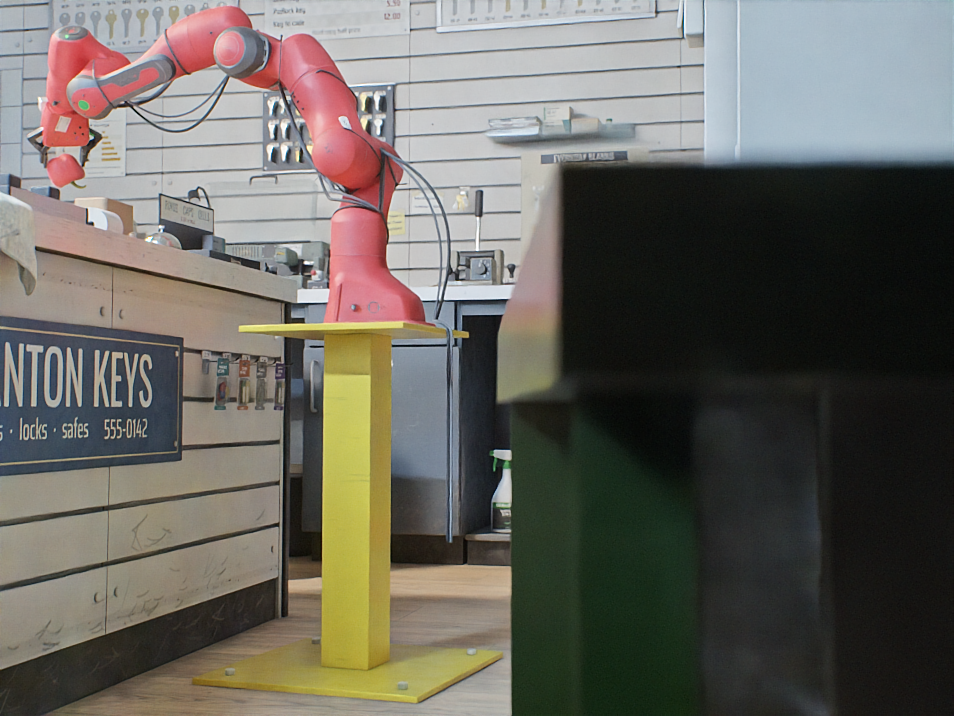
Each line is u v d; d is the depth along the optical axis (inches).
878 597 14.31
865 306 11.39
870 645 14.29
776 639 13.50
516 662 35.60
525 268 18.03
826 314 11.39
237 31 103.13
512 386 23.83
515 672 35.62
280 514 126.18
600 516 13.25
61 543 88.45
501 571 162.03
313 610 130.58
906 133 69.22
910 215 11.42
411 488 167.33
